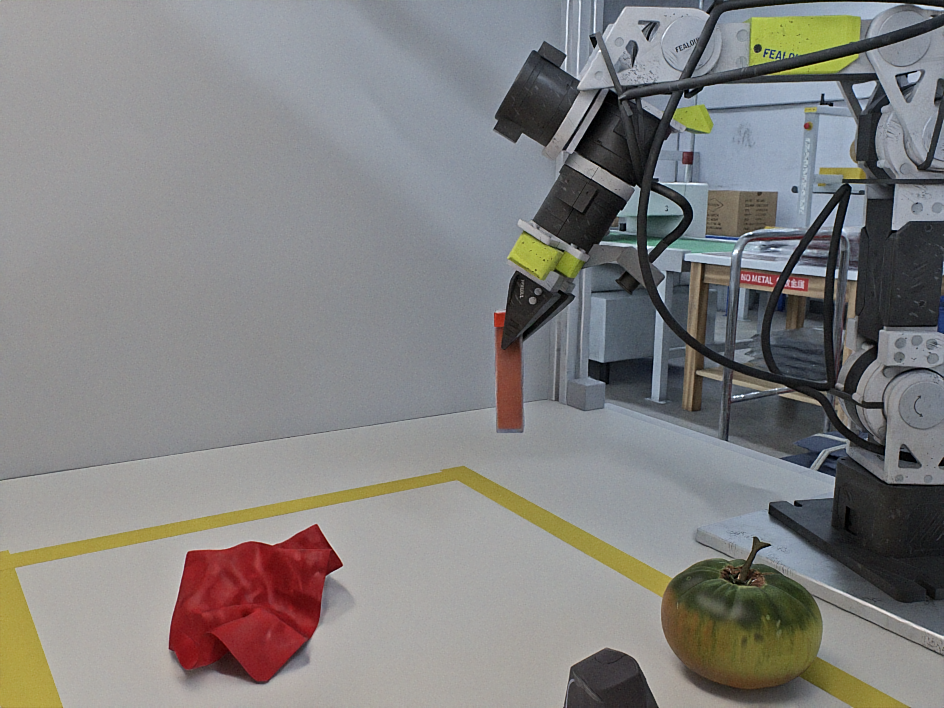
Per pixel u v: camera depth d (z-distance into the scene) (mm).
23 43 850
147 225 938
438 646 598
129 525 794
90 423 941
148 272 946
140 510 829
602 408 1223
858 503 725
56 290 902
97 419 944
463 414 1180
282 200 1011
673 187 4813
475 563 727
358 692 544
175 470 941
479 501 865
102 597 660
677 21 624
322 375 1075
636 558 742
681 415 3956
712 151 7806
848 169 6206
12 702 530
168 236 951
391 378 1127
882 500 697
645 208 644
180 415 990
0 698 533
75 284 910
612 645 604
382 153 1068
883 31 627
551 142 657
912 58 631
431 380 1159
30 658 577
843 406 738
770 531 770
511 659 584
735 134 7584
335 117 1029
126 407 958
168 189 943
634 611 651
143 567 710
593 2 1152
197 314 982
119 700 533
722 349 4365
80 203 900
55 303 903
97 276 920
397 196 1088
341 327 1077
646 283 660
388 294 1104
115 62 896
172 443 991
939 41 630
